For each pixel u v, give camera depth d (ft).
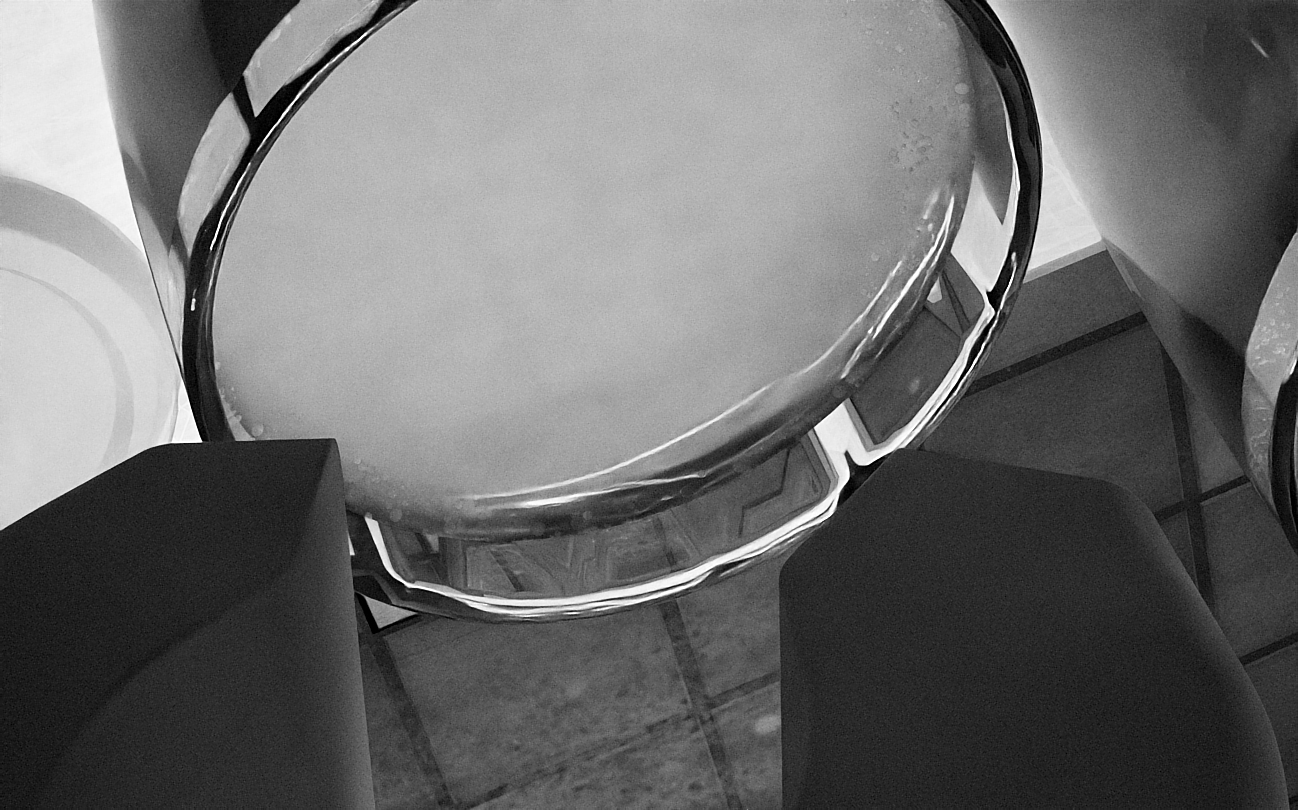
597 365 1.033
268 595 0.603
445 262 0.988
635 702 6.036
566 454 1.052
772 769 6.274
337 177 0.956
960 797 0.514
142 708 0.565
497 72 0.951
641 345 1.034
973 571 0.604
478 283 0.998
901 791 0.515
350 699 0.700
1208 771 0.522
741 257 1.025
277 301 0.977
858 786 0.517
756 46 0.975
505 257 0.995
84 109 1.341
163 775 0.576
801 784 0.518
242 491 0.651
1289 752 6.777
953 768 0.522
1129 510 0.642
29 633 0.577
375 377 1.007
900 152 1.019
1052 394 5.887
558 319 1.016
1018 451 5.950
